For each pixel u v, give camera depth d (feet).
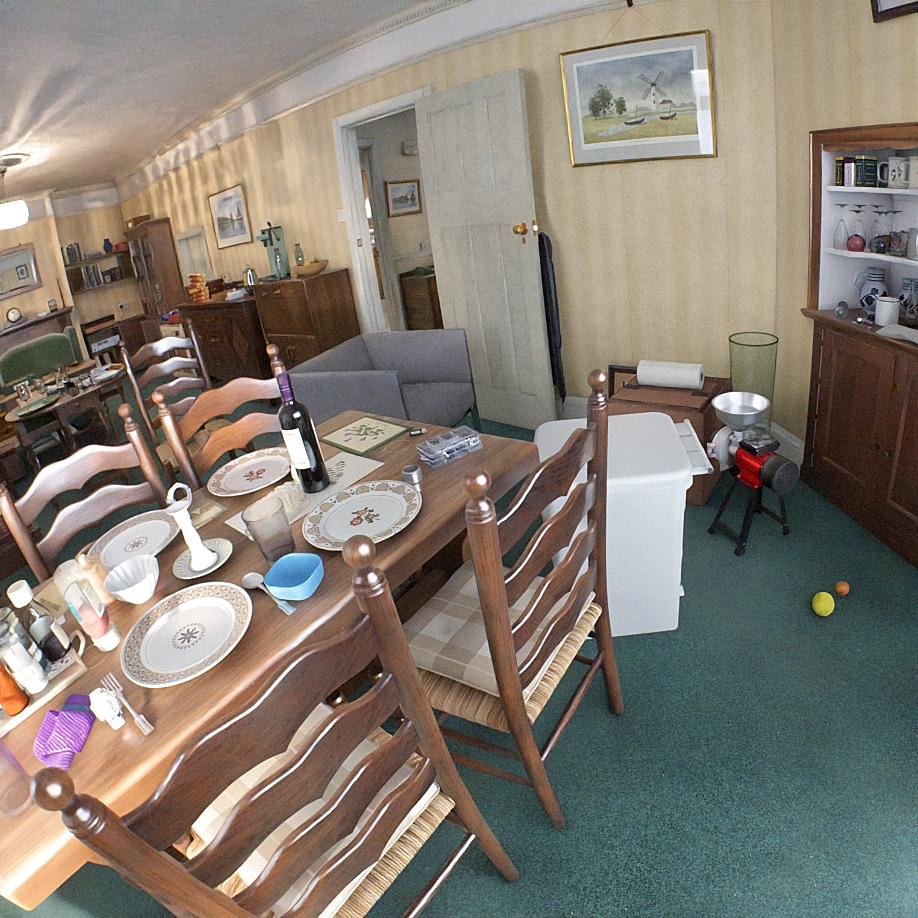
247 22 6.877
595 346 9.792
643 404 7.543
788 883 2.983
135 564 2.708
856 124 5.609
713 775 3.941
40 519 7.639
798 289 7.502
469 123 8.513
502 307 9.704
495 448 4.420
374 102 9.577
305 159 10.999
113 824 0.852
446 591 3.896
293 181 11.451
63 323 14.540
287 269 11.932
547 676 3.361
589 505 3.331
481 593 2.415
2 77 4.612
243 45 7.859
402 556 3.171
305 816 2.124
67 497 8.520
